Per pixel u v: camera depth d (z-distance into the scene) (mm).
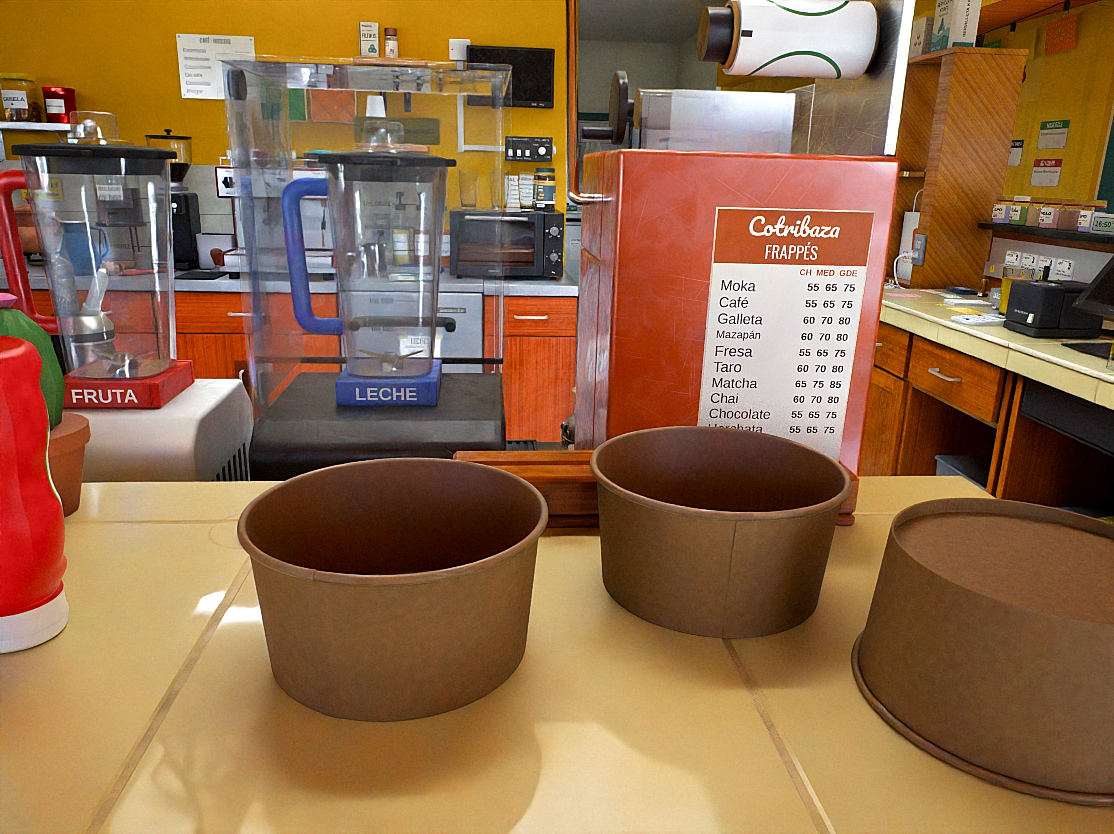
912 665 369
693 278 758
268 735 361
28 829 307
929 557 392
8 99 3150
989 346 2225
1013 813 328
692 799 330
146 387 837
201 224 3487
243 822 313
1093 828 321
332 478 464
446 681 372
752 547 425
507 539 464
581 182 8817
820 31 742
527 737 364
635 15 7038
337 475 466
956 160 3057
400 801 325
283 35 3321
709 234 748
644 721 377
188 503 601
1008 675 337
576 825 316
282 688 391
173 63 3314
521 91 3403
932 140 3099
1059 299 2179
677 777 342
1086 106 4686
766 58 752
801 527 429
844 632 455
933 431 2743
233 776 336
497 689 397
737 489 557
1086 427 1903
